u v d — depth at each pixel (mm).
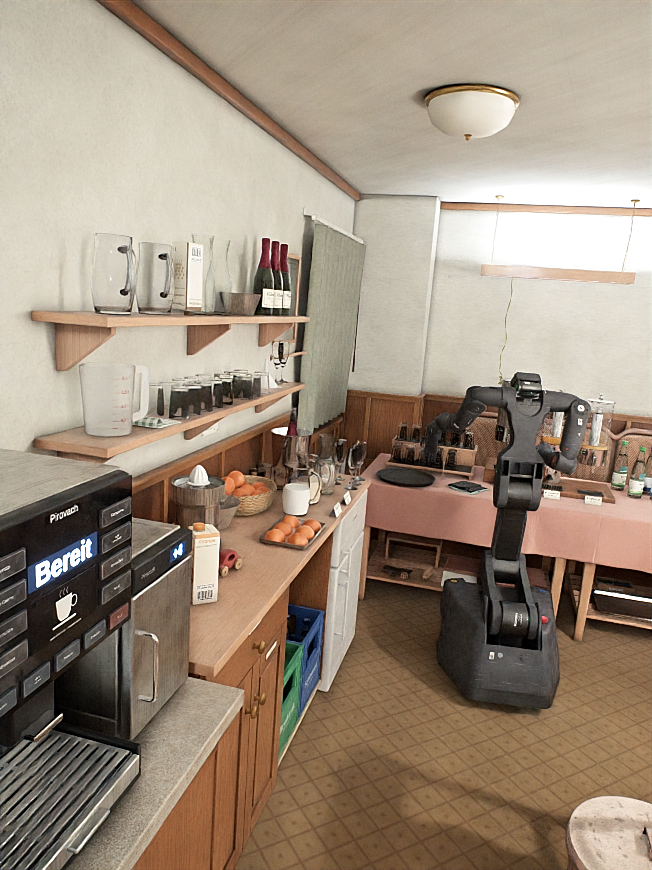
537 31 1759
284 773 2421
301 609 2776
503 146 2974
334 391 4325
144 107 1928
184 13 1811
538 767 2555
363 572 3861
